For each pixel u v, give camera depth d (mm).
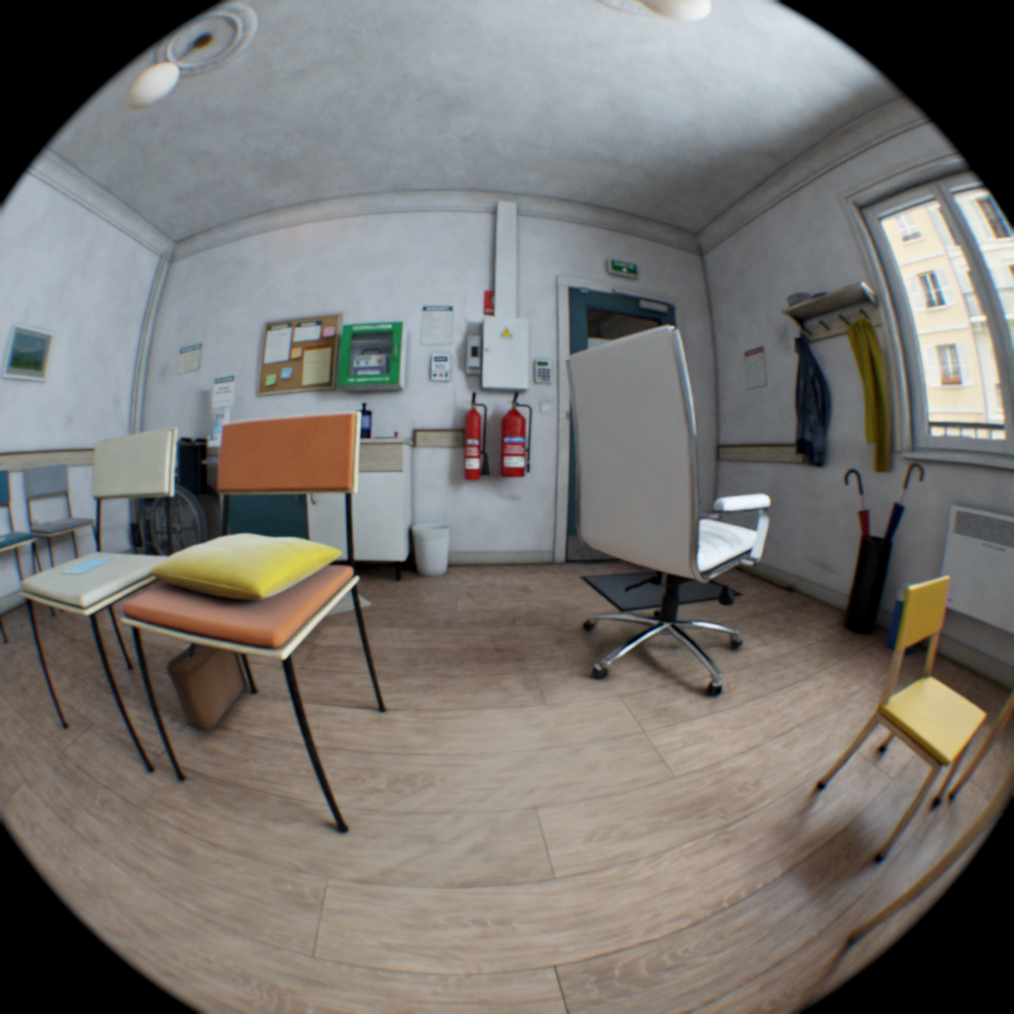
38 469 905
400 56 665
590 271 2333
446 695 1037
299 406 2243
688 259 2392
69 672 572
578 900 362
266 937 184
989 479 467
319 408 2264
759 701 869
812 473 1681
